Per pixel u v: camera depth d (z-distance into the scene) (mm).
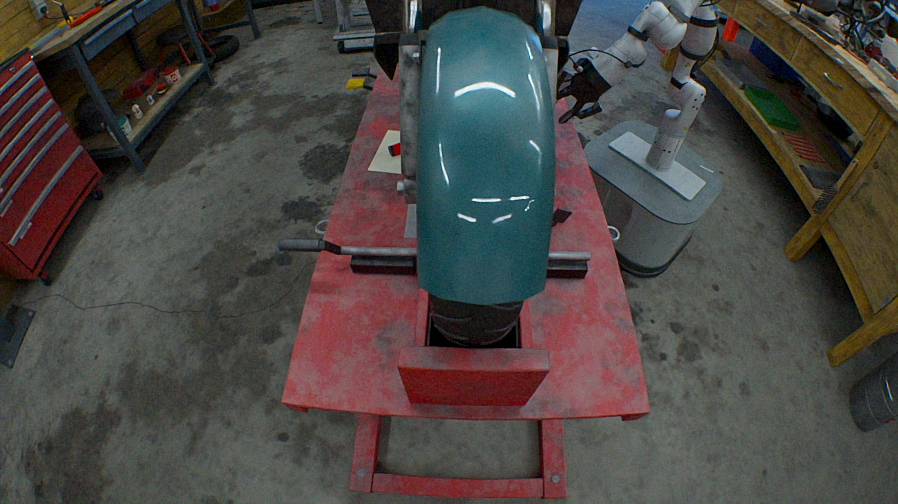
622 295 662
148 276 1336
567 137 959
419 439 973
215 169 1734
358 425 959
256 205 1555
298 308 1240
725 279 1236
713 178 1155
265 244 1417
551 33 422
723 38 2303
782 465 790
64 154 1307
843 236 945
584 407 542
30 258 1139
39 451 837
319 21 2931
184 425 978
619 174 1165
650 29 636
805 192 1165
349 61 2386
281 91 2183
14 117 955
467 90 298
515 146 291
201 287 1299
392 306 668
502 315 390
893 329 741
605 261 711
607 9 3144
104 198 1671
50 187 1224
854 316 1059
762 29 1265
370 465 891
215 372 1093
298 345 624
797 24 1004
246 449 946
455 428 989
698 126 1867
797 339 1047
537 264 325
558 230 763
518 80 300
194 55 2558
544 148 299
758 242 1338
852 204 892
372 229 780
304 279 1312
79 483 803
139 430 953
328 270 720
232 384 1070
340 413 1021
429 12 648
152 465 888
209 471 897
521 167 292
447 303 385
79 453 869
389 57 803
